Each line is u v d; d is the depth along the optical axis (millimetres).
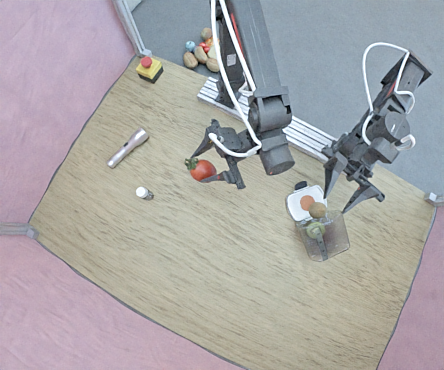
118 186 755
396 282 698
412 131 1694
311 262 713
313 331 668
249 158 778
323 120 1695
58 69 577
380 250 720
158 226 731
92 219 732
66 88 638
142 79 836
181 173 766
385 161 401
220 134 431
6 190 588
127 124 799
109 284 692
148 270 704
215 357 639
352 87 1761
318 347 657
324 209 697
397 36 1894
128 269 703
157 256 713
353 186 763
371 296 689
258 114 409
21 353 319
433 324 552
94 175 762
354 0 1974
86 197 746
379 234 731
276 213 743
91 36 620
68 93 655
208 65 1679
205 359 599
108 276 697
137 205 744
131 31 720
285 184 762
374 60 1826
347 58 1820
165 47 1815
